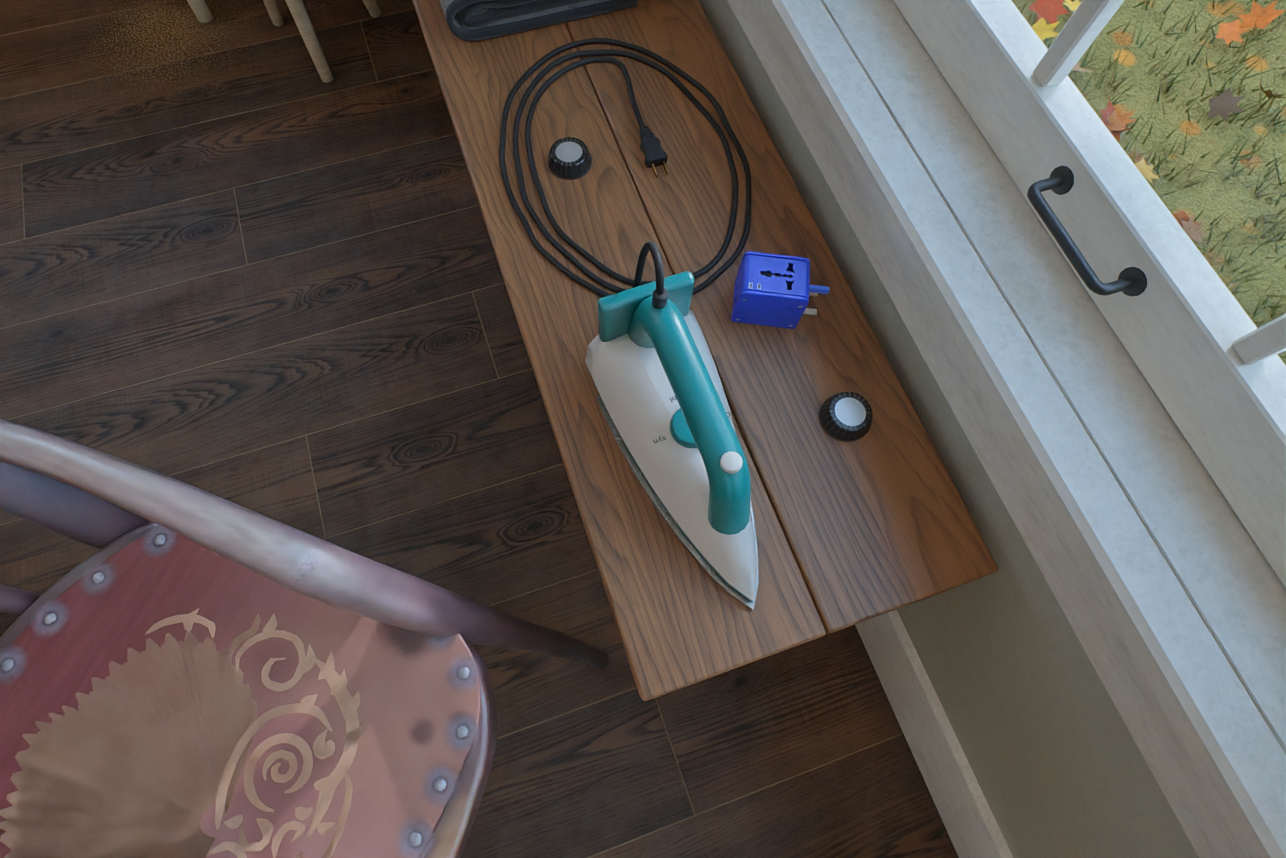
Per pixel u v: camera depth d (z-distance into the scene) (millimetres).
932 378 651
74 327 1160
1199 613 443
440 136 1321
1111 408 490
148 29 1402
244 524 416
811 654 997
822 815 924
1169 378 477
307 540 433
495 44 803
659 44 809
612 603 580
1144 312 480
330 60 1384
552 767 938
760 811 924
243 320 1171
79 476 421
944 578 593
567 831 911
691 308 683
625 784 932
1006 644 670
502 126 752
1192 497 468
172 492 415
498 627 661
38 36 1391
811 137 696
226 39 1398
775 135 807
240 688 558
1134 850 581
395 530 1048
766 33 719
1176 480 472
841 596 586
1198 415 465
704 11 891
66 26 1402
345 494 1067
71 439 1089
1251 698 426
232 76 1364
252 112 1332
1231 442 448
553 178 736
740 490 490
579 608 1013
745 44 809
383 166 1292
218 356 1146
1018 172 549
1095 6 453
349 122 1328
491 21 792
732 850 907
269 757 541
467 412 1119
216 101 1340
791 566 594
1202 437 467
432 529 1050
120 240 1223
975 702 765
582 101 775
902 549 601
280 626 576
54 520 561
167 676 560
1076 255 483
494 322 1179
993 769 773
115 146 1296
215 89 1351
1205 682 425
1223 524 461
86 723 547
